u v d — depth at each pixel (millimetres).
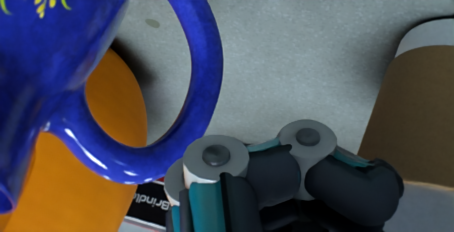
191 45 193
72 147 159
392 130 189
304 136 80
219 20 263
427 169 172
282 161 77
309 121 83
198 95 184
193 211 71
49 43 130
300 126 82
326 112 307
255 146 80
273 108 322
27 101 130
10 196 128
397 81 204
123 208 297
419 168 173
